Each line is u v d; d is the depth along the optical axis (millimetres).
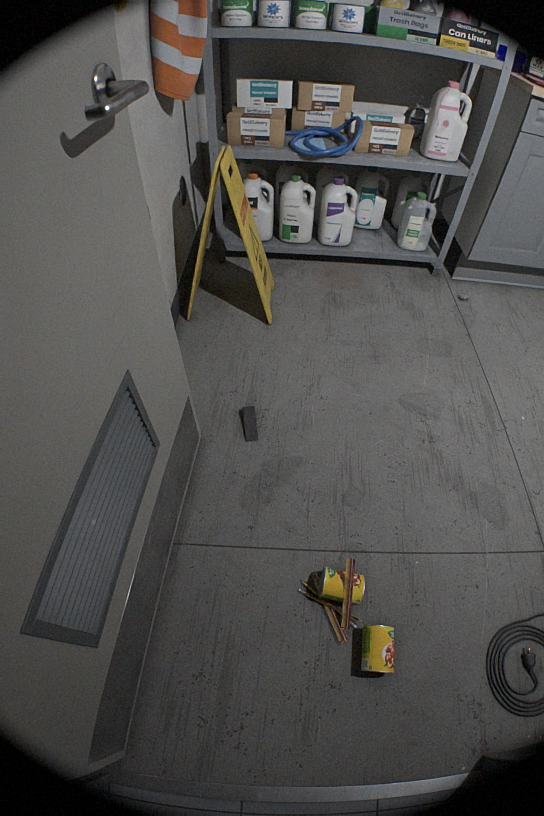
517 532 1070
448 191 1873
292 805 676
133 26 834
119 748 684
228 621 915
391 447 1238
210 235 1999
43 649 436
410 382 1412
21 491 389
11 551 376
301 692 824
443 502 1126
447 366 1470
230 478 1152
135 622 767
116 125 482
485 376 1446
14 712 363
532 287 1841
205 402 1323
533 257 1641
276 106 1487
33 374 394
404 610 940
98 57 399
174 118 1309
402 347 1525
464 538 1059
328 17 1219
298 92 1444
